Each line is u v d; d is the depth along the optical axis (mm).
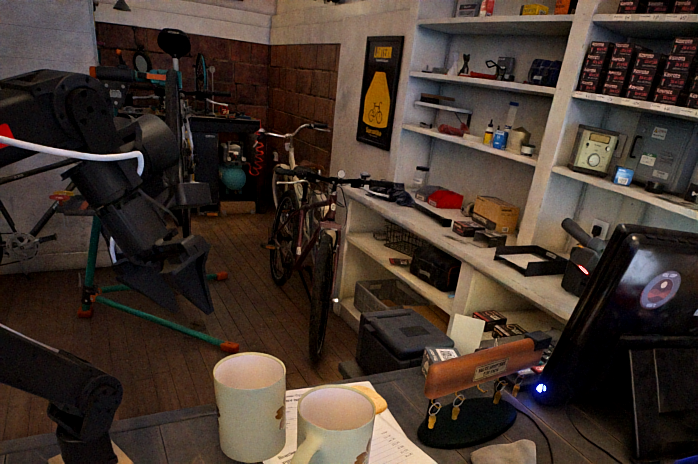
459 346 1272
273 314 3047
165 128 504
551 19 1694
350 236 2858
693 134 1522
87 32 2599
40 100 390
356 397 639
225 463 660
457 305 2058
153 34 4220
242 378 695
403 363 1003
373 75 3142
